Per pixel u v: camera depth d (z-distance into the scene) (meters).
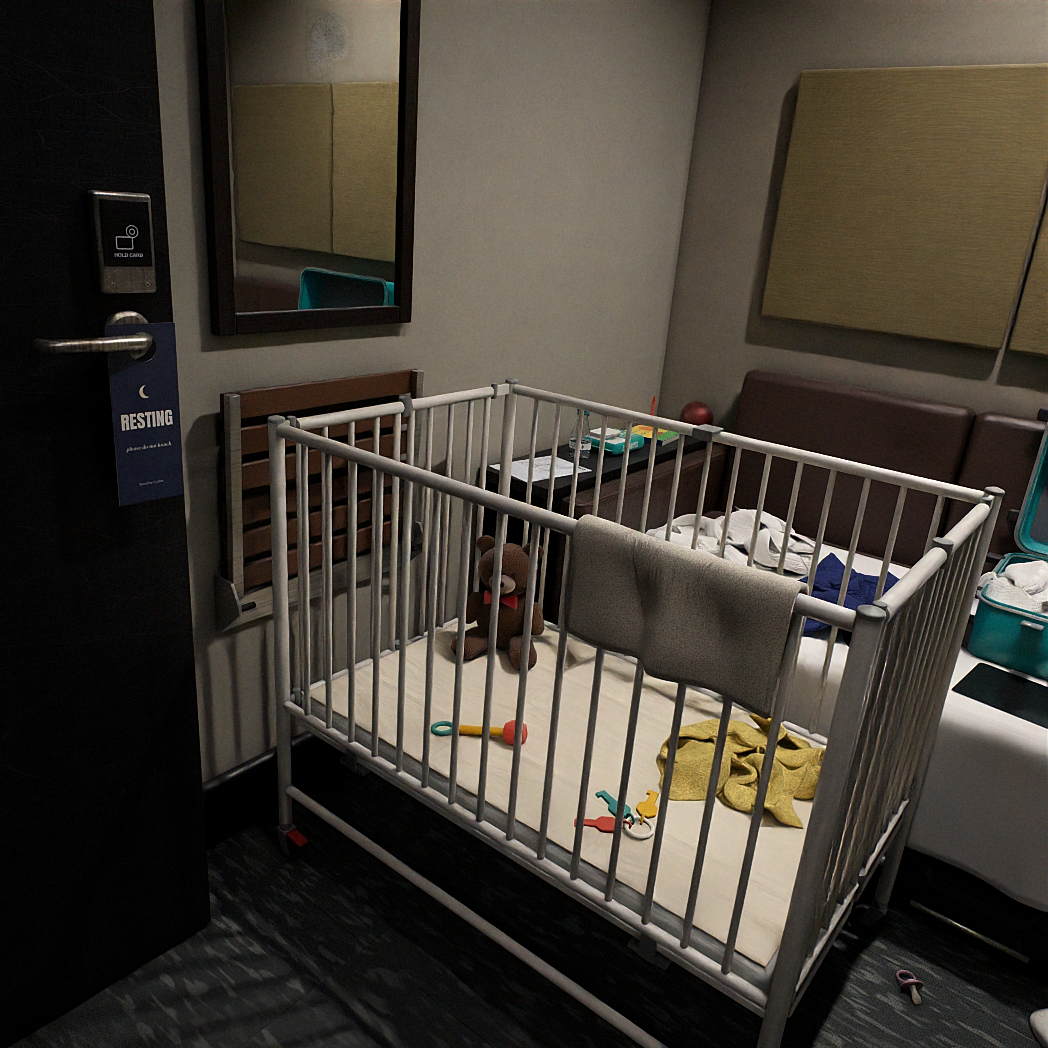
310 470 1.612
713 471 2.436
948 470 2.115
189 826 1.417
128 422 1.105
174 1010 1.358
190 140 1.299
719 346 2.527
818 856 0.948
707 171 2.431
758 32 2.261
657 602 0.987
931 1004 1.479
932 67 2.008
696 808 1.353
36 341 0.992
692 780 1.391
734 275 2.450
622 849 1.252
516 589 1.704
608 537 1.017
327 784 1.905
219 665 1.610
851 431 2.240
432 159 1.689
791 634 0.914
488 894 1.637
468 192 1.792
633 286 2.397
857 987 1.500
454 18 1.638
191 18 1.252
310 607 1.754
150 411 1.124
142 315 1.123
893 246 2.144
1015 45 1.928
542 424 2.229
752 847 1.007
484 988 1.440
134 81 1.037
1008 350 2.071
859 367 2.295
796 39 2.208
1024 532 2.003
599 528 1.027
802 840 1.301
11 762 1.156
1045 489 1.984
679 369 2.624
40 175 0.989
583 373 2.316
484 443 1.838
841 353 2.316
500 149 1.832
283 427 1.381
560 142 1.982
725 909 1.157
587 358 2.312
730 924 1.052
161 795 1.357
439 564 2.048
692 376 2.603
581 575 1.054
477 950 1.512
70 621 1.164
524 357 2.092
